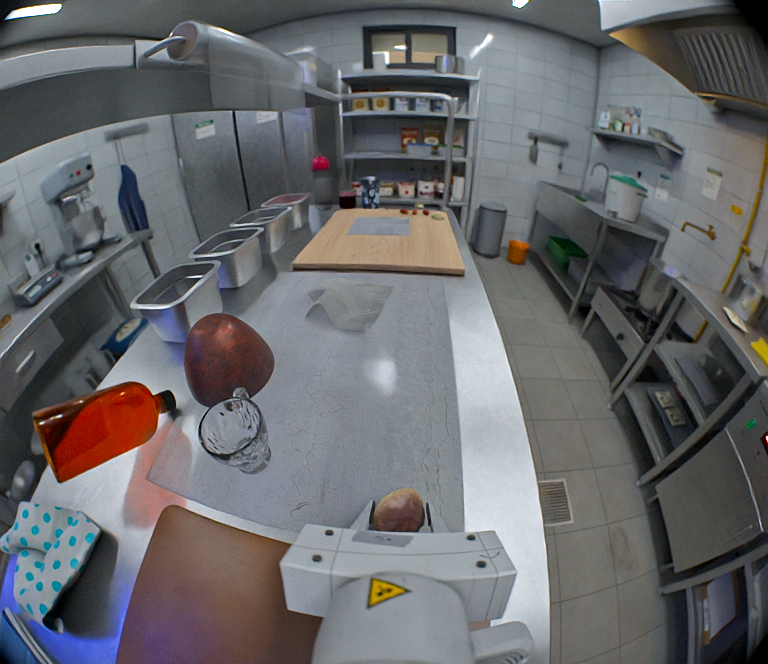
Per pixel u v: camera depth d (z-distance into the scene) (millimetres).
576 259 2100
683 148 875
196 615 148
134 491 248
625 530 777
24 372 563
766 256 449
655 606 442
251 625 153
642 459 1020
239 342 357
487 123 2156
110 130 1122
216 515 246
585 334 1818
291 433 333
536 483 271
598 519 857
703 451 560
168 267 2186
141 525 217
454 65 1591
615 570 656
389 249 708
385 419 349
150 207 1809
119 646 86
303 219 933
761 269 484
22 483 560
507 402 363
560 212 1938
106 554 173
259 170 2049
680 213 1098
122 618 121
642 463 1004
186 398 371
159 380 396
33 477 579
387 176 2680
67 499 206
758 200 406
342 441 325
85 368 1348
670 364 852
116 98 174
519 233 2874
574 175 2292
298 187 2143
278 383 395
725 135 473
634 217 1378
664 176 1161
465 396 374
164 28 922
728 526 307
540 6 946
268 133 1830
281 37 1678
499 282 2379
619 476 986
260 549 214
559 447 1169
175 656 106
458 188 2341
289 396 377
